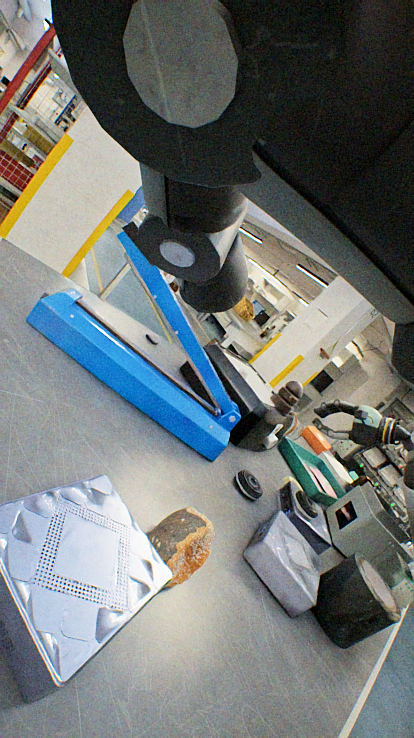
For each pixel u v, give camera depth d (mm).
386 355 5272
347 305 3318
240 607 331
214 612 299
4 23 7103
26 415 318
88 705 164
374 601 379
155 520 349
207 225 54
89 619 171
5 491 237
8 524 179
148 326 3896
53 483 282
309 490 827
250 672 267
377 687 1654
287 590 381
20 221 1604
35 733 137
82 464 331
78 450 342
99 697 172
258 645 302
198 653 248
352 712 315
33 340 426
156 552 255
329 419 5808
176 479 446
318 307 3565
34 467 278
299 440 1290
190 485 460
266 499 618
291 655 322
